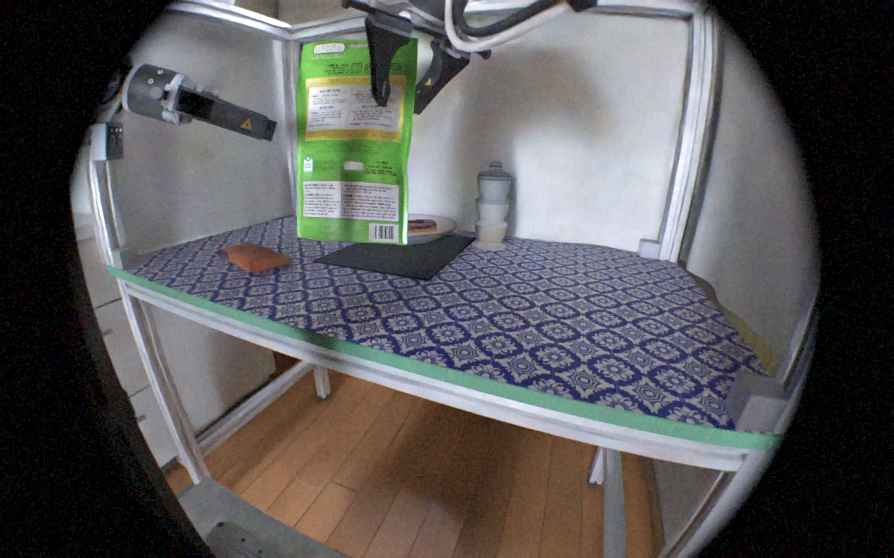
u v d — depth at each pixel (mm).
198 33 667
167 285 489
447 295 490
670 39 604
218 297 457
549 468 1014
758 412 228
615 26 634
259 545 354
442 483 960
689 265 635
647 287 543
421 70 822
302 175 402
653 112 665
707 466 266
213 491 425
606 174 750
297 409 1225
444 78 365
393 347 355
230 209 843
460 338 377
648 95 661
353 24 784
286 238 777
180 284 495
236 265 588
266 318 408
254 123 323
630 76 664
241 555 337
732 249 470
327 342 377
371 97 375
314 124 387
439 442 1111
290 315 416
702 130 595
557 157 760
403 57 375
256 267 537
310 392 1321
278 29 820
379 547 770
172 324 904
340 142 379
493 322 415
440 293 496
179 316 923
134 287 576
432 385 363
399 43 312
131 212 616
